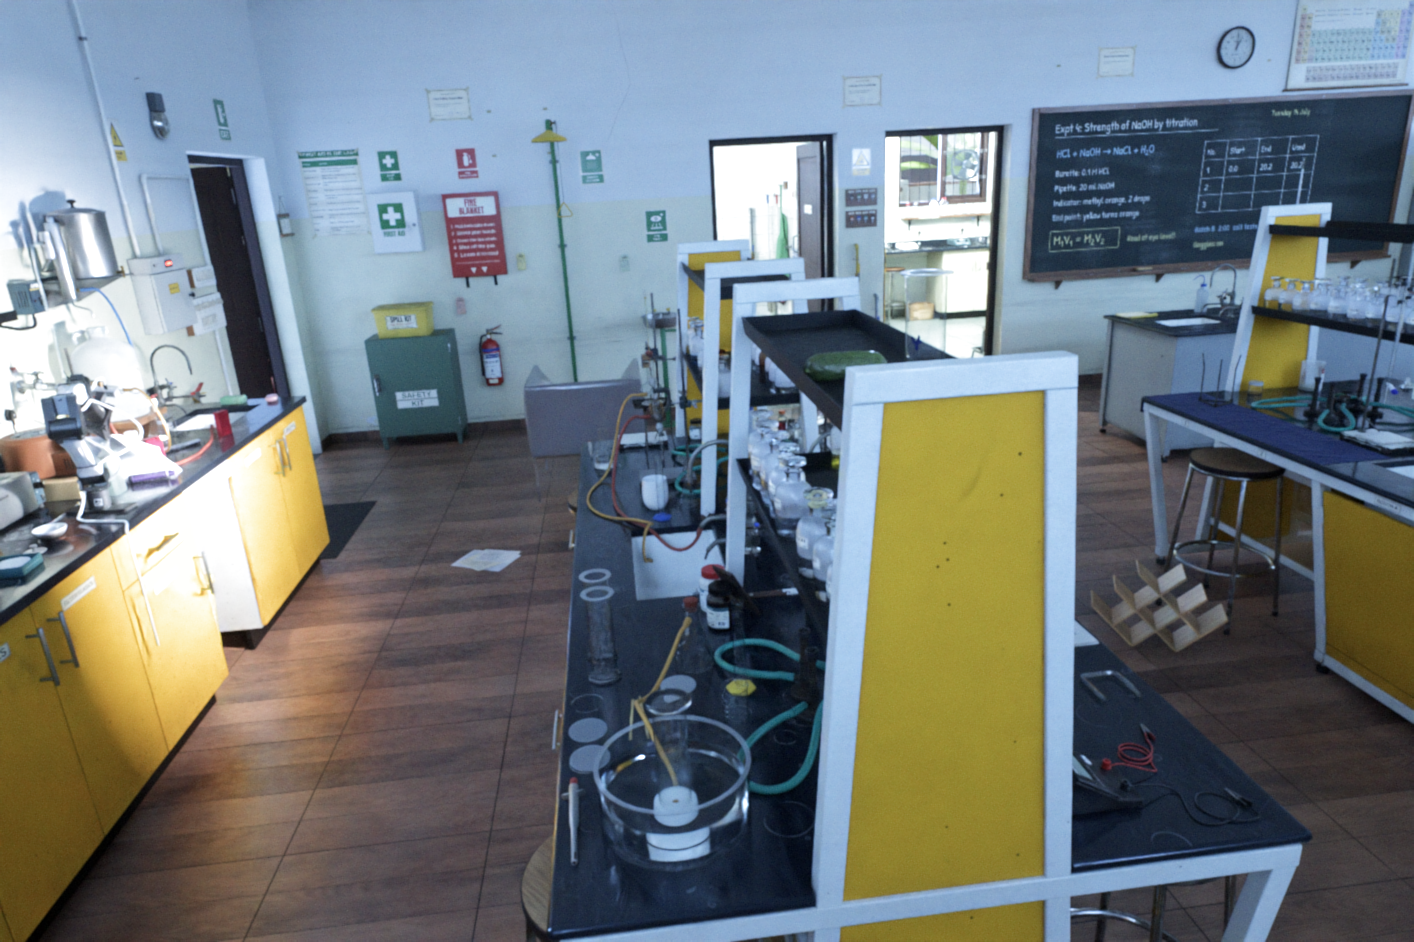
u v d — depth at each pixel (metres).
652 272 6.810
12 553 2.538
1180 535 4.418
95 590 2.592
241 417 4.018
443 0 6.087
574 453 5.299
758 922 1.292
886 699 1.207
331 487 5.890
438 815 2.719
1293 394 3.777
